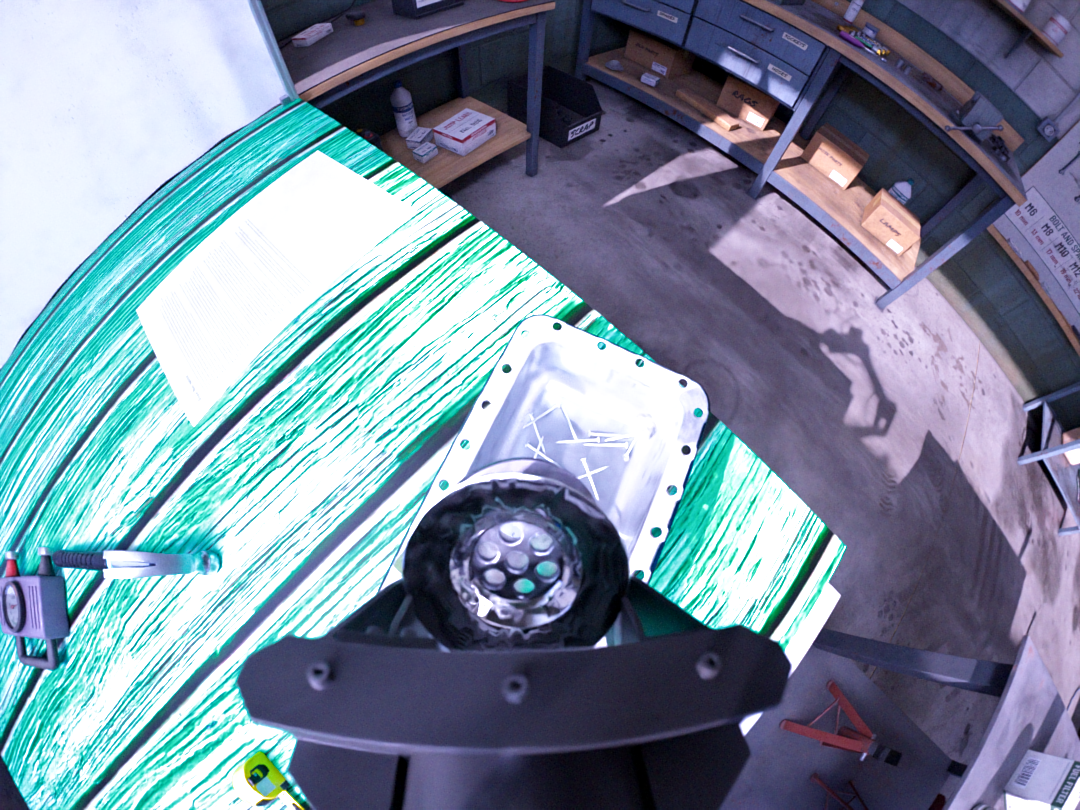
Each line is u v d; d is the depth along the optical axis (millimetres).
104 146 376
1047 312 1104
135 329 416
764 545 373
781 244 1607
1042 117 650
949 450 1299
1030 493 1242
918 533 1165
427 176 1292
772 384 1345
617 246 1513
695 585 357
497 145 1371
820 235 1667
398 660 63
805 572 363
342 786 56
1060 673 841
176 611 301
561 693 59
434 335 434
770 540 375
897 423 1328
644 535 296
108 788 181
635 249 1514
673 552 368
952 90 928
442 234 486
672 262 1505
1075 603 991
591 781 55
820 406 1328
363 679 58
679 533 375
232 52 453
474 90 1564
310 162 538
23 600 214
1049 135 652
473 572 125
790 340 1420
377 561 349
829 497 1207
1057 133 616
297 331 428
